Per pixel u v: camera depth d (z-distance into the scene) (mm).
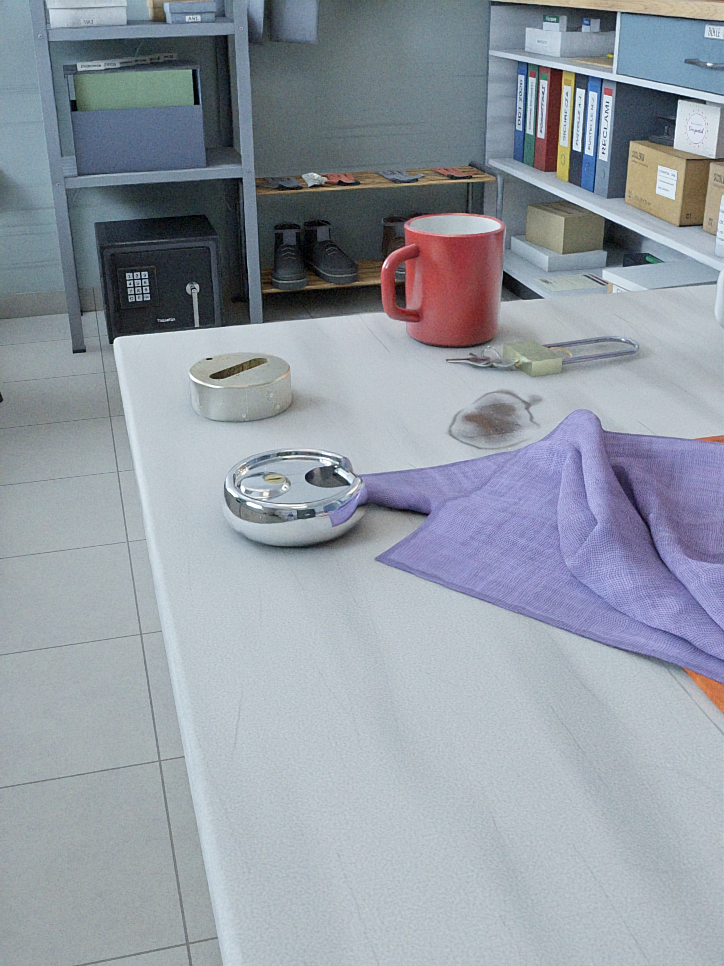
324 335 874
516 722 431
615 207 2830
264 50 3247
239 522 555
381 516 591
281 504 545
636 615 484
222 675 461
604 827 377
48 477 2339
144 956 1204
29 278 3361
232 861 365
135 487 2290
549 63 2974
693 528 561
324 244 3400
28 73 3102
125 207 3344
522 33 3384
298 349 843
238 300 3513
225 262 3504
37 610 1859
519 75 3384
